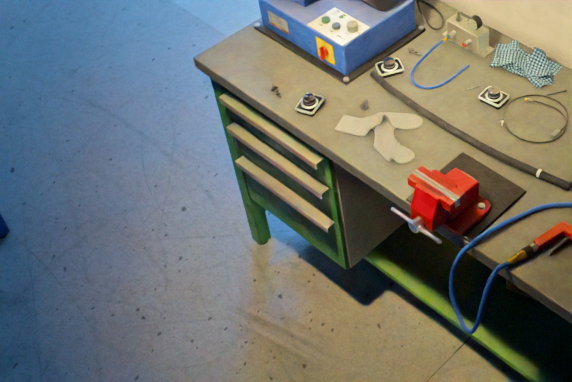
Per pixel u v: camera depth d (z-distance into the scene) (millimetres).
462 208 2272
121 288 3162
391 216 2970
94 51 4108
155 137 3709
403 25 2782
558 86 2668
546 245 2223
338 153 2456
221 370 2933
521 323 2864
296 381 2908
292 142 2625
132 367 2937
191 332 3036
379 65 2699
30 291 3149
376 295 3154
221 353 2979
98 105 3846
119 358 2961
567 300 2115
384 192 2384
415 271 3007
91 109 3827
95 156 3627
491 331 2841
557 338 2825
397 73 2690
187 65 4044
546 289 2138
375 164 2428
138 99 3876
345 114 2569
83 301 3121
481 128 2534
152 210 3424
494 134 2517
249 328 3050
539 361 2765
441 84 2657
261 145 2790
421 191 2184
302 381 2908
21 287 3160
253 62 2731
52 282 3177
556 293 2130
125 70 4014
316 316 3088
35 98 3873
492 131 2526
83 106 3840
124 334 3027
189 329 3044
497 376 2929
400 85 2663
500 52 2753
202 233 3346
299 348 2996
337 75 2677
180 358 2963
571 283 2151
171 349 2988
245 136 2818
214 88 2823
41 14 4304
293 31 2737
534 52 2712
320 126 2532
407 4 2755
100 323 3057
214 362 2954
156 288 3164
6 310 3091
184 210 3426
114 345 2996
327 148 2471
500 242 2239
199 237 3332
